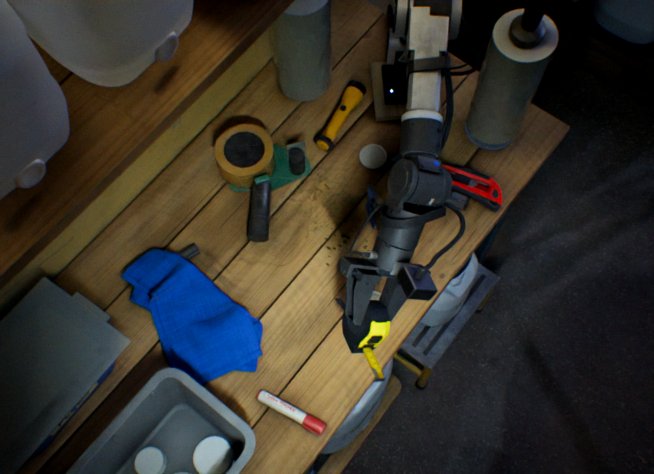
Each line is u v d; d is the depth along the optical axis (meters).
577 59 2.518
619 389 2.132
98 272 1.392
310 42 1.369
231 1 0.949
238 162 1.417
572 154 2.418
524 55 1.240
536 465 2.055
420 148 1.053
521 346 2.178
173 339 1.338
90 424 1.287
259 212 1.385
